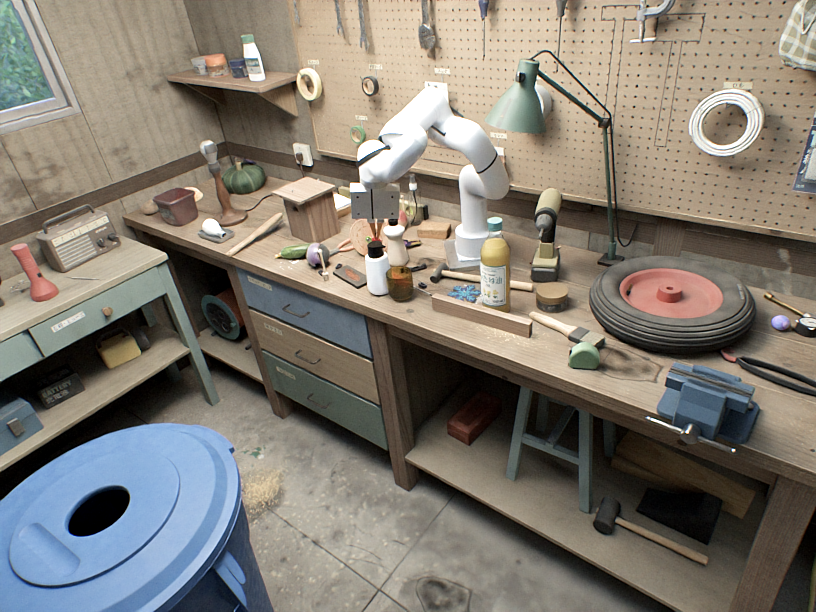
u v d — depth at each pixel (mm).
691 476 1786
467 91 1774
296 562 1975
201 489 1320
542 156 1727
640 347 1416
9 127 2080
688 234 1613
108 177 2384
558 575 1846
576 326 1510
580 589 1804
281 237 2132
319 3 1960
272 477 2287
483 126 1800
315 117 2247
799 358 1333
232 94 2549
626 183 1611
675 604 1558
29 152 2147
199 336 2818
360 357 1888
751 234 1516
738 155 1411
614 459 1911
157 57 2408
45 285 2028
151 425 1552
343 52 2000
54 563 1203
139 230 2462
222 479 1357
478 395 2183
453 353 1616
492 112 1410
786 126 1325
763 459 1136
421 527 2032
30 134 2134
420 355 2056
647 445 1898
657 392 1286
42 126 2156
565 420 1819
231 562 1270
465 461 2011
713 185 1478
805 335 1387
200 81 2308
